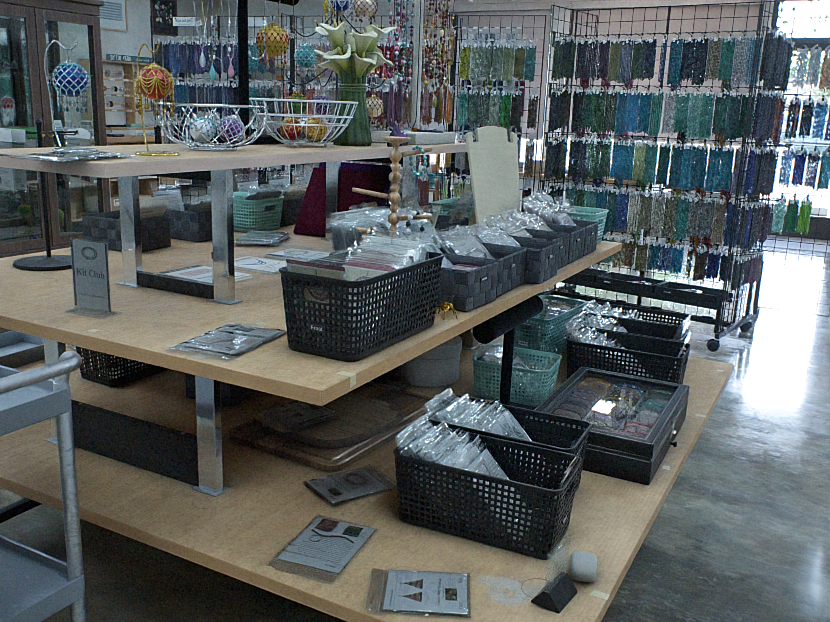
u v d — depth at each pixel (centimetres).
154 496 168.4
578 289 614.7
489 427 172.4
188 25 616.9
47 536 245.5
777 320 541.9
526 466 167.8
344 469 184.0
